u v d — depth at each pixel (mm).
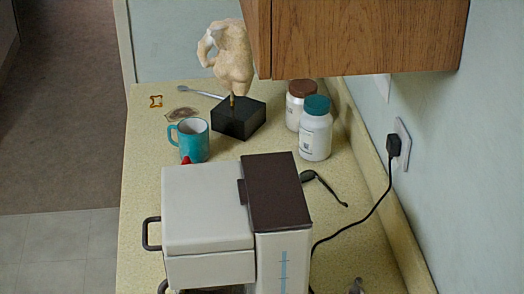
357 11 852
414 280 1175
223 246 917
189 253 918
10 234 2633
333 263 1293
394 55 904
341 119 1705
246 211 954
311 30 863
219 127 1667
